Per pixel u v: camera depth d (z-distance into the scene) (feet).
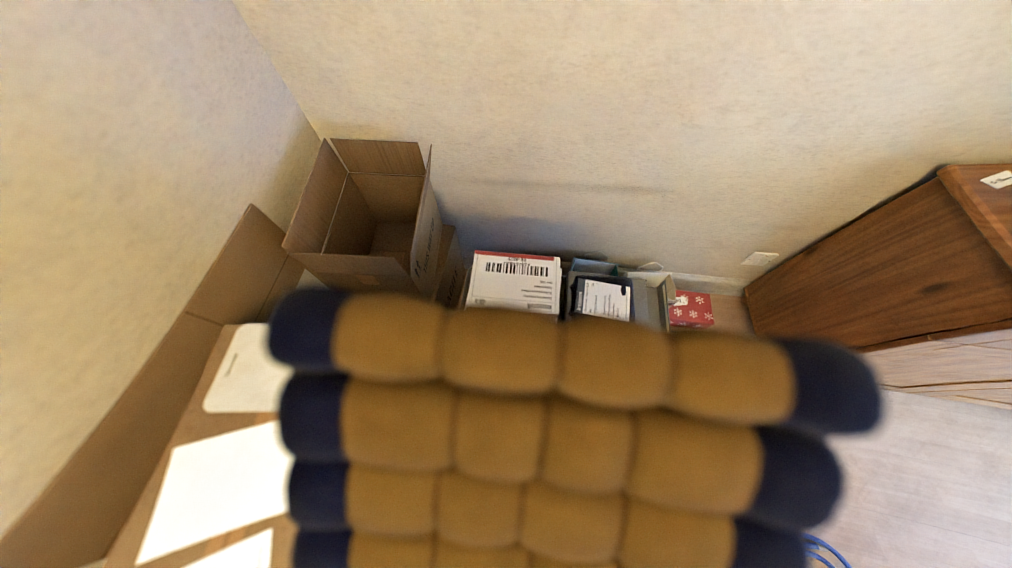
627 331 1.028
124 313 1.989
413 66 2.665
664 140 3.013
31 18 1.675
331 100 3.033
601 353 0.995
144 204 2.023
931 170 3.131
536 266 2.932
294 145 3.105
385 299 1.076
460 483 1.208
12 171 1.623
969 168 2.959
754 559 1.162
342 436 1.148
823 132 2.844
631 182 3.501
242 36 2.553
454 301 4.873
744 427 1.108
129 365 2.046
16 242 1.643
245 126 2.598
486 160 3.445
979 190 2.856
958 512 4.167
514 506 1.205
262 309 2.854
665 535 1.170
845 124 2.780
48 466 1.843
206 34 2.313
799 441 1.077
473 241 4.873
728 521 1.184
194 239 2.294
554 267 2.929
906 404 4.645
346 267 2.765
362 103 3.018
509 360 0.997
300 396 1.113
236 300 2.607
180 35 2.172
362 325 1.025
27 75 1.657
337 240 3.251
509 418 1.090
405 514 1.224
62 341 1.795
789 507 1.080
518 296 2.800
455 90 2.800
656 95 2.661
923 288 3.061
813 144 2.943
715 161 3.165
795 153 3.029
